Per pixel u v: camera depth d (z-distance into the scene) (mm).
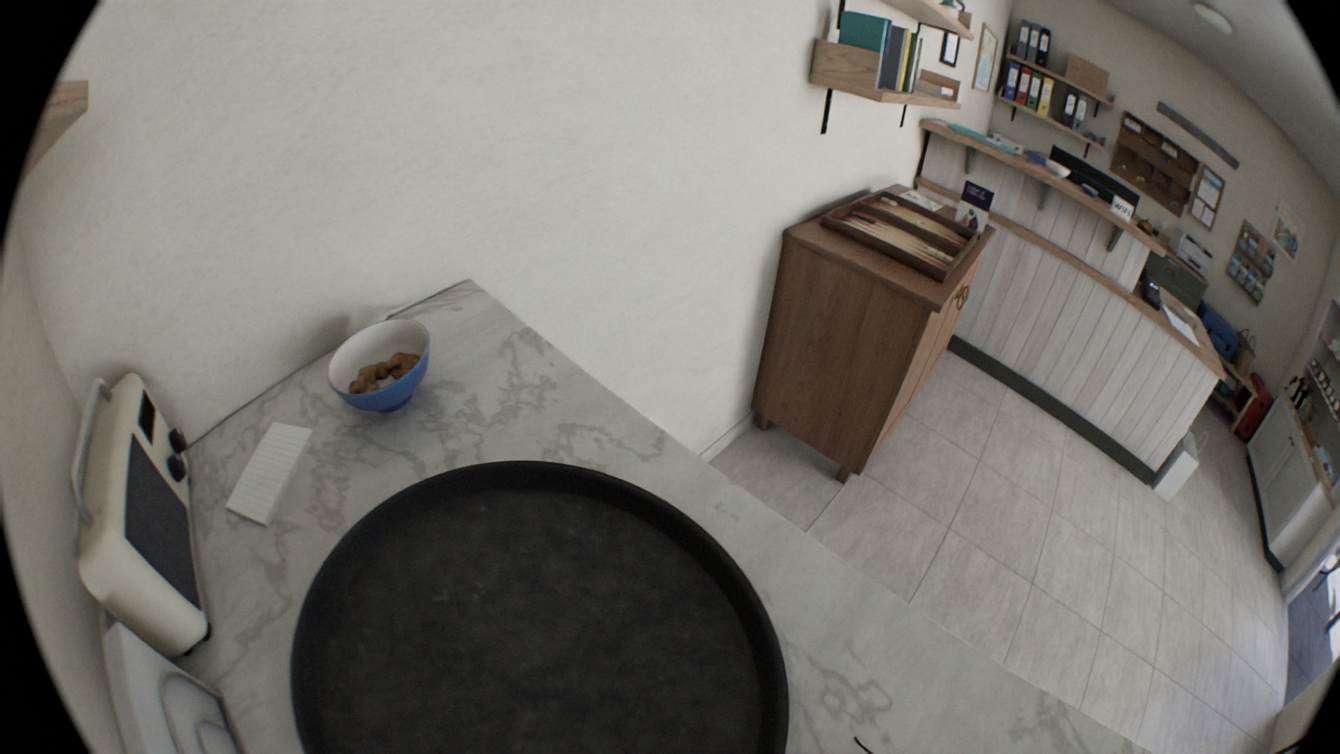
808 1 806
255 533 290
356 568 293
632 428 439
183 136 200
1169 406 1372
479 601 296
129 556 119
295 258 396
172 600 156
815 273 1237
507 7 428
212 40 166
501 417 435
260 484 320
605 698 258
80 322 139
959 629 1155
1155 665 883
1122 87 1952
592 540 346
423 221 519
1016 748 216
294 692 188
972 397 1951
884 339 1182
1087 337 1627
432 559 314
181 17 108
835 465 1623
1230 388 1959
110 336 191
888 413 1277
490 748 218
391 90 388
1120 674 911
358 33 312
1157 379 1394
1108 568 1253
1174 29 1124
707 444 1541
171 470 241
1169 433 1402
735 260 1132
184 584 183
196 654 178
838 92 1091
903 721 249
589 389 472
